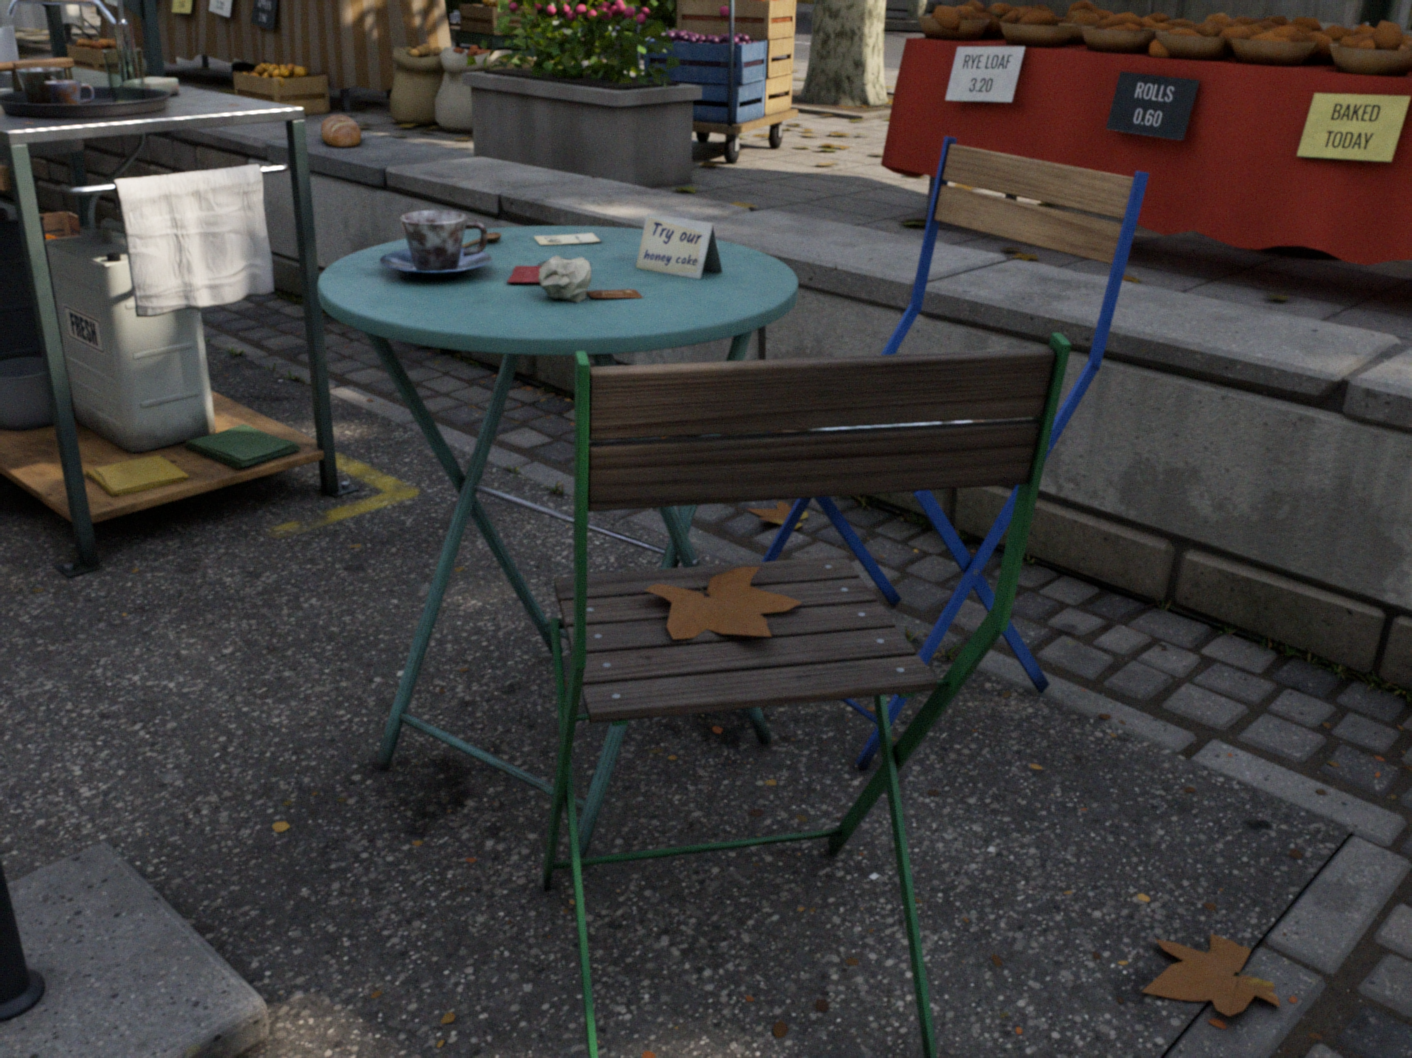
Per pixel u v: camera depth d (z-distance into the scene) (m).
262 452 2.743
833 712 2.098
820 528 2.774
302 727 2.024
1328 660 2.271
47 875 1.603
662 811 1.850
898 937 1.626
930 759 1.983
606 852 1.765
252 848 1.755
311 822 1.809
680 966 1.572
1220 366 2.255
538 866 1.735
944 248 2.926
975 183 2.094
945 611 1.937
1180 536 2.406
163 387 2.761
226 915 1.634
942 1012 1.512
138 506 2.544
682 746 2.001
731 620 1.403
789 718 2.079
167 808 1.830
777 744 2.011
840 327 2.812
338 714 2.060
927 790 1.910
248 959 1.565
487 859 1.746
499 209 3.511
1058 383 1.062
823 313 2.834
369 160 3.882
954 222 2.134
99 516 2.493
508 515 2.780
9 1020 1.388
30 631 2.279
